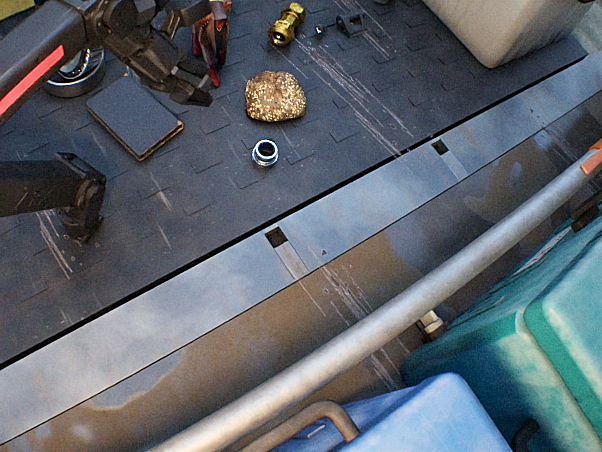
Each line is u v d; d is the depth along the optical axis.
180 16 0.587
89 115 0.842
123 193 0.797
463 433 0.358
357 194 0.882
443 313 0.821
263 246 0.808
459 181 0.941
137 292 0.746
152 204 0.800
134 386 0.678
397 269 0.838
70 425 0.633
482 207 0.927
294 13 0.983
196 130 0.873
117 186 0.800
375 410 0.422
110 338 0.699
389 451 0.343
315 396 0.725
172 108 0.881
